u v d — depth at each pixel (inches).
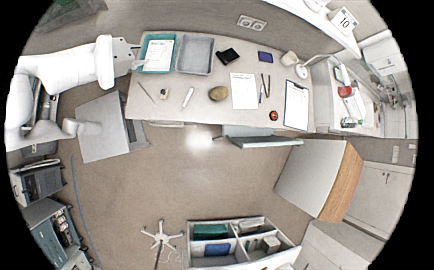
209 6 19.35
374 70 16.97
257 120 29.63
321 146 46.13
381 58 12.24
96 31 20.97
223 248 41.27
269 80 29.75
